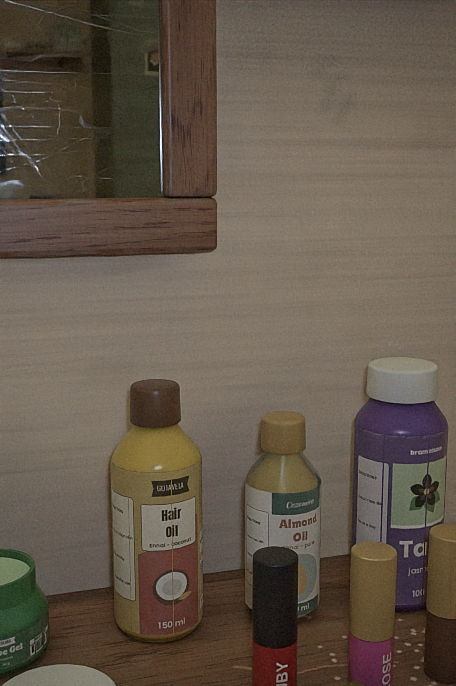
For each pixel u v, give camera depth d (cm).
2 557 47.9
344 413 56.6
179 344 52.5
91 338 50.9
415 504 49.0
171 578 46.5
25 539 52.0
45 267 49.5
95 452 52.3
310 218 53.5
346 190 53.8
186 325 52.5
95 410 51.8
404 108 54.0
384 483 49.0
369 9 52.2
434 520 49.8
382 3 52.3
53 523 52.3
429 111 54.5
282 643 40.3
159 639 47.1
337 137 53.0
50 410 51.0
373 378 49.4
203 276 52.2
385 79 53.3
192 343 52.8
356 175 53.8
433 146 55.0
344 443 57.0
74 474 52.1
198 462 46.9
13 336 49.6
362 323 55.8
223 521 55.5
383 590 40.4
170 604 46.7
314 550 48.8
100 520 53.1
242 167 51.7
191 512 46.6
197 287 52.2
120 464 46.0
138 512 45.7
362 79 52.8
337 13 51.7
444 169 55.5
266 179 52.2
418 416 48.6
